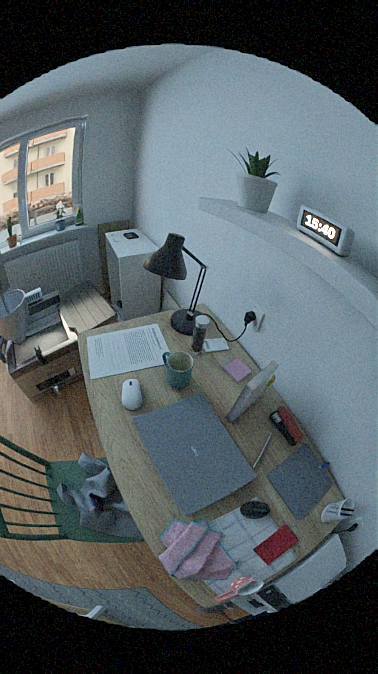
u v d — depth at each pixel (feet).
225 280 2.808
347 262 0.882
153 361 2.503
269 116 0.887
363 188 0.628
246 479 1.485
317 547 0.725
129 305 4.910
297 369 1.969
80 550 1.905
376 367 1.029
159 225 4.310
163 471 1.550
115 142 3.847
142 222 5.288
